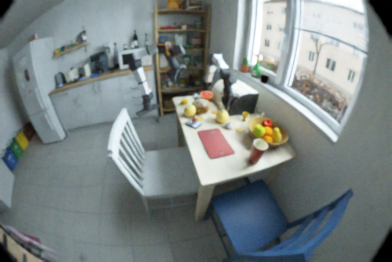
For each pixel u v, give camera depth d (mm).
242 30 1072
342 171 381
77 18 1121
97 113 1822
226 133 851
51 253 448
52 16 812
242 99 943
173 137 1940
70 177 1264
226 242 896
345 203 221
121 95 1775
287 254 213
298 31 577
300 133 682
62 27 1081
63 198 1021
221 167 647
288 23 589
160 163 1011
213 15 1414
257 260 344
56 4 671
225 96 871
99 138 1871
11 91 1002
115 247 786
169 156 1068
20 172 1023
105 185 1274
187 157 1066
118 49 1751
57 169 1310
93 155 1595
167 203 1193
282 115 821
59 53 1239
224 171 628
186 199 1235
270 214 680
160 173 940
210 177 602
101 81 1557
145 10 1460
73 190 1139
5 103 849
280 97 809
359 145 283
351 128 330
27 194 824
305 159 651
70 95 1494
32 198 827
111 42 1537
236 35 1110
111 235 867
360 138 277
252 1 798
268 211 699
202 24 1768
